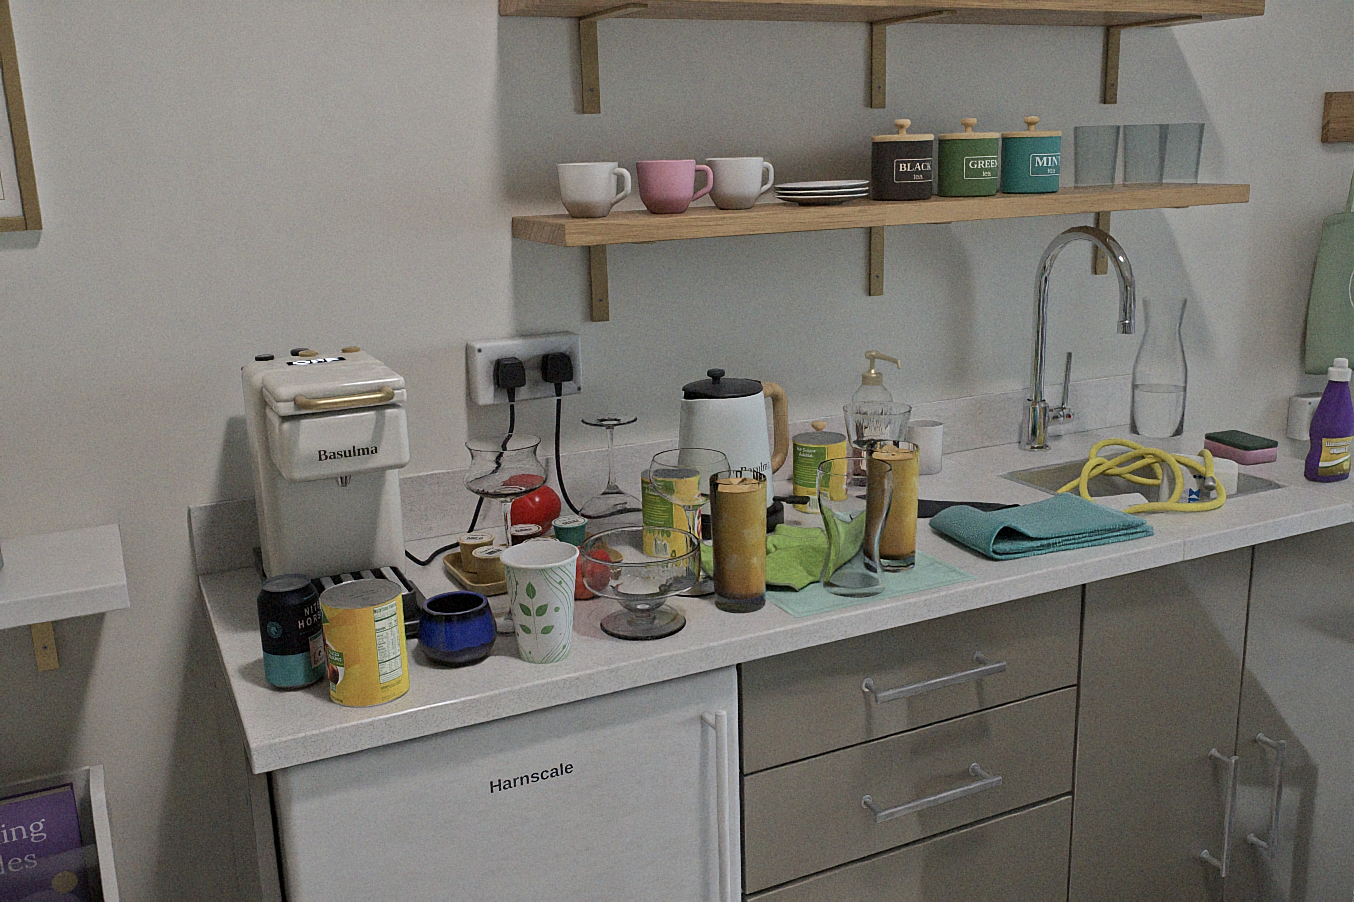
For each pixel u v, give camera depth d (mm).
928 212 1680
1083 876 1654
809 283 1853
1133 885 1703
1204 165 2155
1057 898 1640
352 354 1404
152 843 1595
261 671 1249
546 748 1247
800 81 1777
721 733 1285
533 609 1226
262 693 1198
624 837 1311
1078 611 1550
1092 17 1827
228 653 1297
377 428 1262
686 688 1306
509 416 1688
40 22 1355
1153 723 1652
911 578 1456
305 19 1472
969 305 1993
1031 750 1564
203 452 1523
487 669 1239
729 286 1795
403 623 1183
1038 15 1771
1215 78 2124
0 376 1409
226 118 1456
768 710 1369
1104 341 2137
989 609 1483
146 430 1489
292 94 1483
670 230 1518
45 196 1391
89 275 1427
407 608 1311
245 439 1541
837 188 1656
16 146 1354
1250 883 1820
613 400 1751
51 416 1440
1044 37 1949
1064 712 1576
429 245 1592
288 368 1328
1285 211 2266
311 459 1239
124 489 1492
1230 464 1808
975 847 1553
